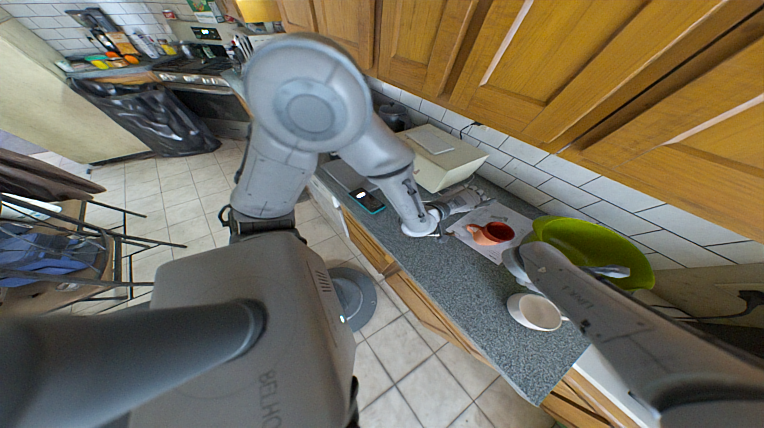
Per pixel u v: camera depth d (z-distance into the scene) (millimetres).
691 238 464
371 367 1062
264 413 147
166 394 153
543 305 485
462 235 635
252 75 111
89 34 1711
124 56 1793
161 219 1666
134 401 84
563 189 617
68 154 1823
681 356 117
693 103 214
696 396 100
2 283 819
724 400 95
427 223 375
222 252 232
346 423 175
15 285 859
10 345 58
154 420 144
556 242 595
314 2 598
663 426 103
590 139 309
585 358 488
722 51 195
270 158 181
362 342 1134
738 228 250
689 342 123
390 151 191
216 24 1707
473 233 605
